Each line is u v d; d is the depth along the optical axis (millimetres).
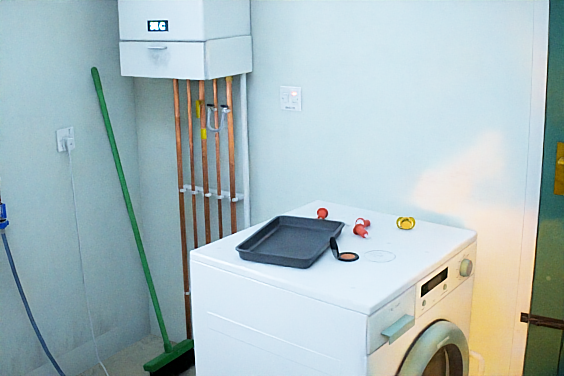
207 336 1861
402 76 2209
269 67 2506
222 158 2713
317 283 1611
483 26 2021
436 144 2182
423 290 1675
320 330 1585
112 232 2902
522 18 1947
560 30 1888
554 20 1893
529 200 2032
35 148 2531
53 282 2657
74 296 2754
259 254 1730
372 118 2300
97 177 2803
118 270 2951
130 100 2917
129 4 2459
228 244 1890
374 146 2315
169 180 2905
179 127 2730
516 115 2011
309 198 2508
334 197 2445
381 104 2271
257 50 2523
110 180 2865
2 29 2360
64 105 2626
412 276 1627
